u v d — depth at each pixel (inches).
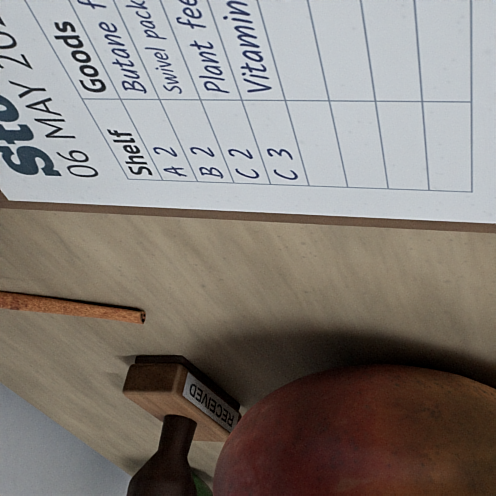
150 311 13.56
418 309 11.66
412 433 11.03
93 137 9.32
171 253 11.69
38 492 20.98
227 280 12.06
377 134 8.29
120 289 13.06
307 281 11.60
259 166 9.17
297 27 7.26
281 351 13.91
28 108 9.09
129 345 15.05
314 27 7.22
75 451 22.48
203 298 12.74
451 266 10.50
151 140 9.15
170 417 15.38
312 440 11.14
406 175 8.78
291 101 8.12
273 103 8.20
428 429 11.11
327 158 8.79
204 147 9.06
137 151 9.38
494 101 7.56
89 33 7.86
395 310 11.83
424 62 7.32
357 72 7.59
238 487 11.56
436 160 8.46
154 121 8.84
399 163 8.62
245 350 14.18
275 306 12.49
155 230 11.21
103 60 8.15
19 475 20.28
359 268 11.00
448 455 10.89
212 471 21.58
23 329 15.42
